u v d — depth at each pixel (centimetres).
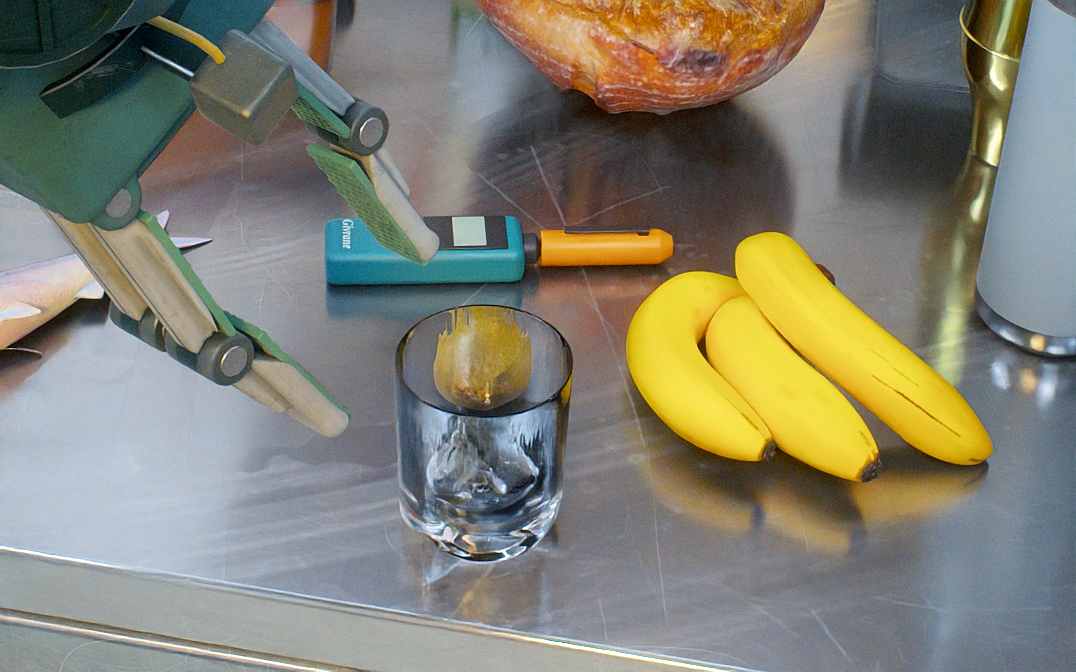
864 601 90.9
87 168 64.8
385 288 107.4
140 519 92.2
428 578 90.3
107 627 93.1
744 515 95.0
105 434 96.7
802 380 96.6
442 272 107.1
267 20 72.1
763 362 97.8
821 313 97.6
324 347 103.0
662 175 117.8
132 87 65.1
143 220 67.8
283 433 97.5
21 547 90.3
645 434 99.2
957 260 112.8
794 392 96.1
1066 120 97.8
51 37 48.4
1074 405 103.1
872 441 95.0
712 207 115.5
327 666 92.1
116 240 67.8
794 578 91.8
